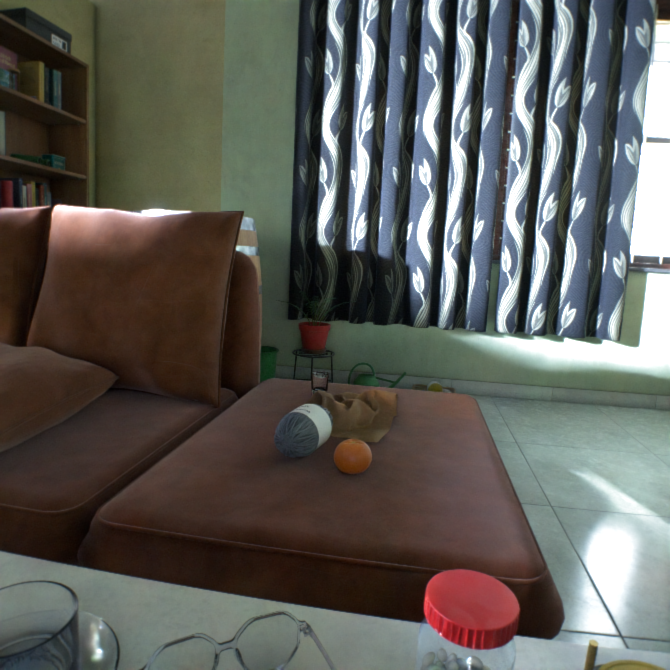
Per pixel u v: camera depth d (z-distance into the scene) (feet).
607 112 8.490
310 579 1.995
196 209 10.218
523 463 6.436
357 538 2.089
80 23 9.547
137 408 3.626
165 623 1.461
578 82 8.593
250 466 2.723
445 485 2.601
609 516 5.088
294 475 2.639
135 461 2.808
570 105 8.651
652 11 7.949
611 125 8.606
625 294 8.741
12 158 7.169
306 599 1.963
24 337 4.220
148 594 1.585
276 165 9.821
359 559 1.998
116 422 3.310
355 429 3.329
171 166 10.176
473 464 2.912
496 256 9.680
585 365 9.392
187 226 3.869
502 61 8.442
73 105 8.733
